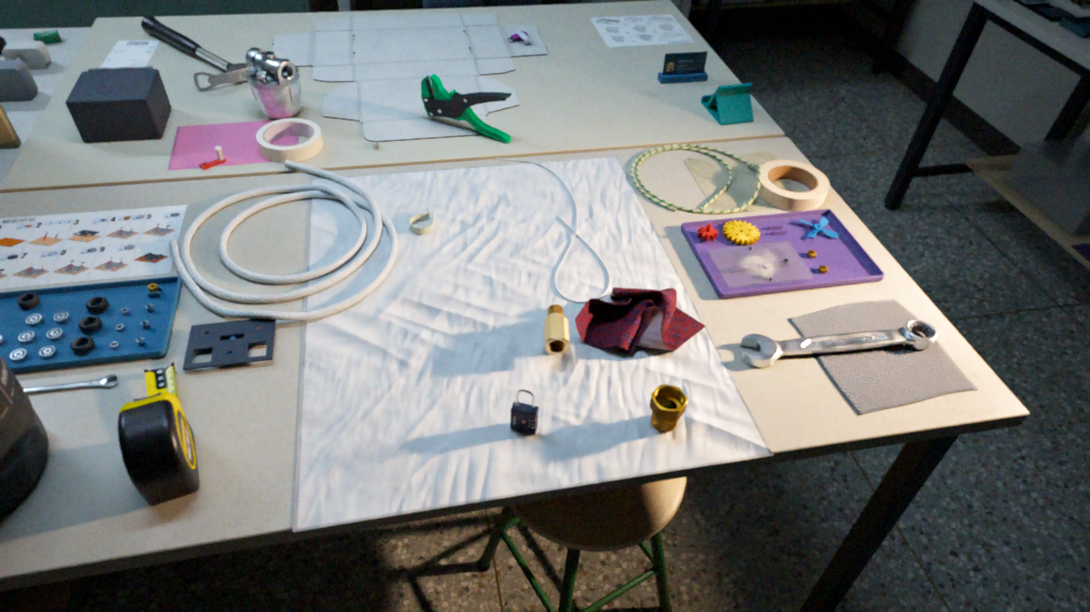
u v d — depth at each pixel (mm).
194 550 710
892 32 3200
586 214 1126
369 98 1361
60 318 904
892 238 2421
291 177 1166
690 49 1590
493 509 1618
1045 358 2041
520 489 762
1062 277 2307
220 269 997
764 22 3677
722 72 1513
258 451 784
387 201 1128
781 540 1594
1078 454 1803
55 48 1497
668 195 1175
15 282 960
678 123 1349
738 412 851
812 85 3226
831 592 1234
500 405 843
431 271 1011
